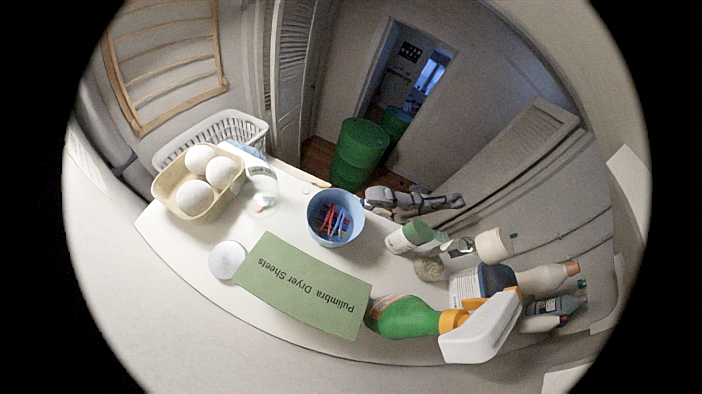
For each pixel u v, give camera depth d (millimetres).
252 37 565
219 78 545
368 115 3968
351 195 302
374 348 187
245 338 116
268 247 166
